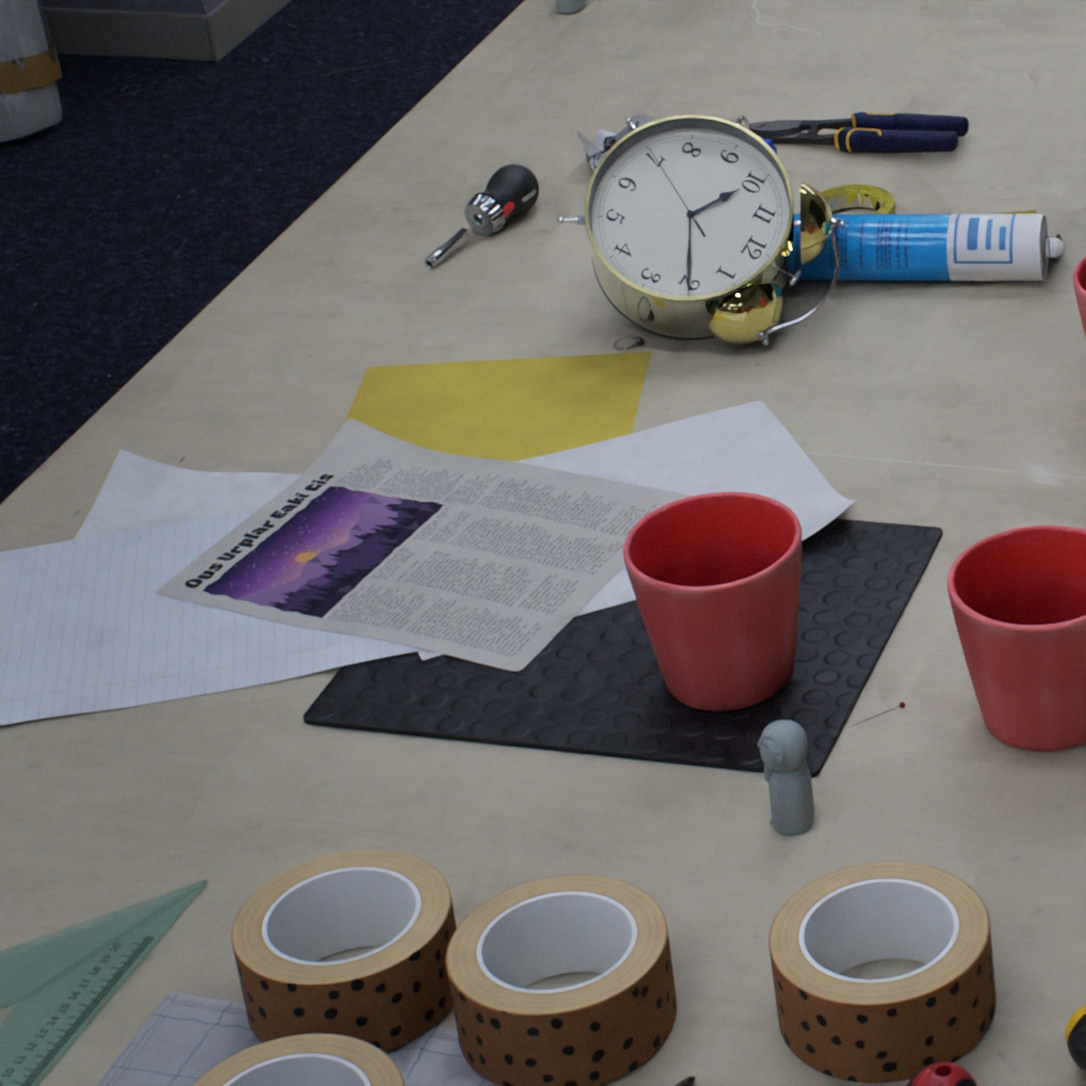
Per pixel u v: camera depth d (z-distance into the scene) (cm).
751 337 217.6
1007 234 223.3
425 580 193.5
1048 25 270.2
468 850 169.3
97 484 208.9
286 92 488.5
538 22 279.6
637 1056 151.9
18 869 170.9
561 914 157.4
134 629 191.5
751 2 280.3
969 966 149.7
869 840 167.4
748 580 173.1
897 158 247.3
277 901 158.1
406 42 504.0
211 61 502.6
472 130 258.6
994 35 269.1
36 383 404.8
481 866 167.9
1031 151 246.6
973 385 212.5
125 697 185.2
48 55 475.9
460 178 249.9
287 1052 147.4
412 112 263.0
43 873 170.4
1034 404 209.4
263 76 495.2
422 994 154.7
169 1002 159.5
